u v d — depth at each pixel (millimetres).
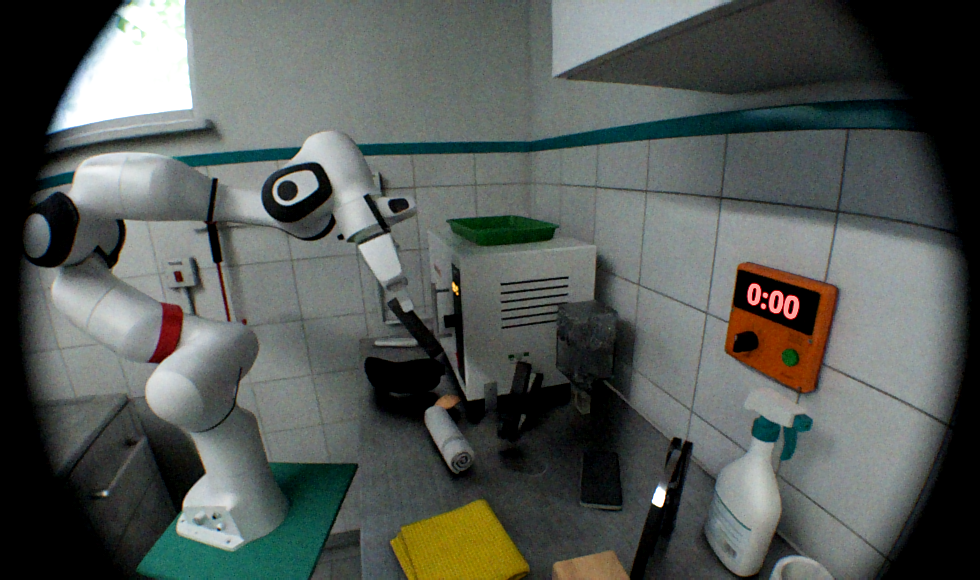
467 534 620
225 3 1013
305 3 1076
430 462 800
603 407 969
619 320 990
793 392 564
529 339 948
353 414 1485
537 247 919
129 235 1107
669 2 307
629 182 888
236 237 1204
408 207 671
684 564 561
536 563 580
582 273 937
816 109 476
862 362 463
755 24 289
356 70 1172
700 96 672
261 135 1150
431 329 1468
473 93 1288
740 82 510
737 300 610
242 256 1224
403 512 679
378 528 646
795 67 407
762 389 508
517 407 835
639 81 533
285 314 1314
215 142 1117
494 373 948
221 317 1256
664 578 542
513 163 1385
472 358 920
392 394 1050
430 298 1440
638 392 948
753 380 634
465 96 1284
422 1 1163
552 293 927
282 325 1321
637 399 955
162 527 1147
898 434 420
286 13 1070
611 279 1003
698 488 705
